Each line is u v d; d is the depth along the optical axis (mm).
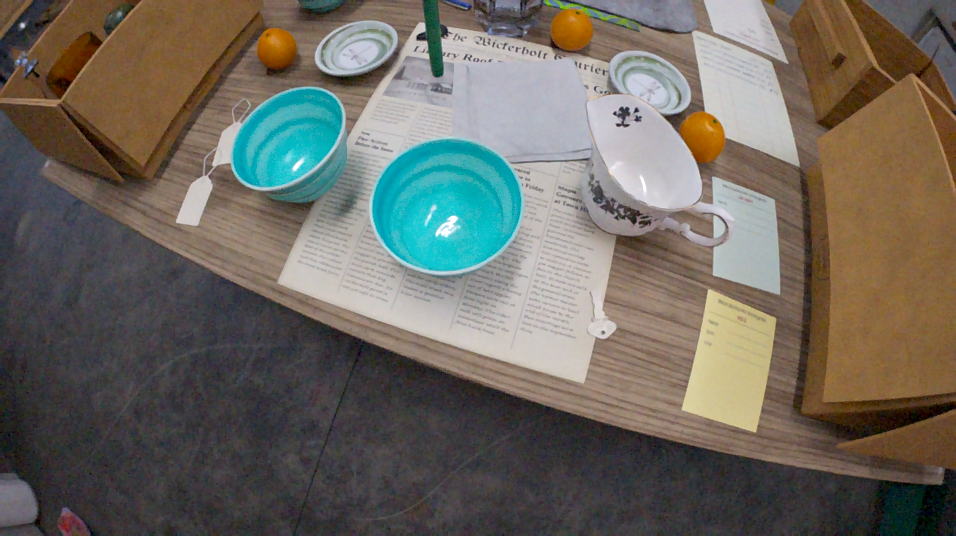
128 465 979
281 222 333
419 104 373
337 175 315
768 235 327
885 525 801
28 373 1056
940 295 139
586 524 969
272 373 1115
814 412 251
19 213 1357
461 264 302
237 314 1175
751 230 329
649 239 326
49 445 958
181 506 950
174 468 993
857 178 243
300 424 1066
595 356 294
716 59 409
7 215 1360
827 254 294
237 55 415
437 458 1042
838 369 219
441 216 322
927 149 161
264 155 316
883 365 176
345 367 1125
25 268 1235
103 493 926
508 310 306
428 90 379
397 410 1086
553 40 386
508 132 355
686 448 1032
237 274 317
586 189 293
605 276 315
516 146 350
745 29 440
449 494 1007
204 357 1125
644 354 294
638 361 292
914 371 147
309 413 1078
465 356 295
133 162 319
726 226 238
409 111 370
